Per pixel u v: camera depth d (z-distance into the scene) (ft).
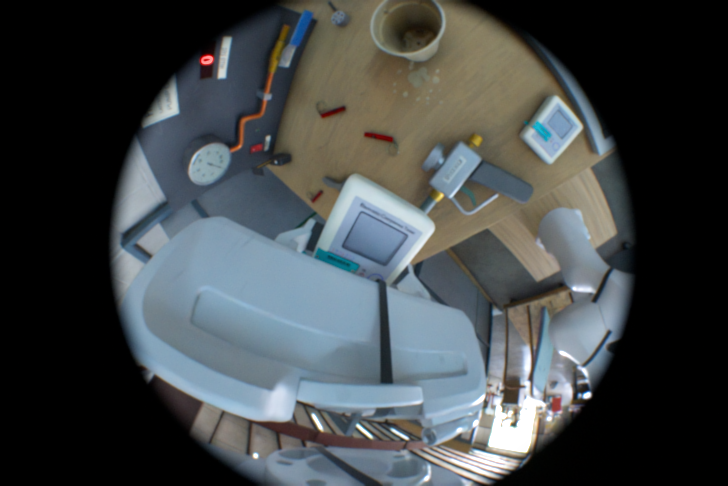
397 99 0.739
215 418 9.920
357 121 0.919
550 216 1.105
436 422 0.185
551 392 10.199
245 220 1.942
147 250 1.183
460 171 0.743
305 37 0.531
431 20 0.309
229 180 1.960
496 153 0.706
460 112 0.656
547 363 3.165
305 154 1.256
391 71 0.631
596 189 0.701
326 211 1.628
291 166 1.410
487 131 0.655
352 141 1.033
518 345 6.280
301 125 1.072
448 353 0.275
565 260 0.836
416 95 0.686
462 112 0.651
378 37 0.385
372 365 0.195
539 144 0.497
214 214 1.686
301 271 0.238
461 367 0.261
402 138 0.894
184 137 0.479
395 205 0.326
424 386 0.193
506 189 0.693
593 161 0.386
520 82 0.399
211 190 1.739
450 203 1.044
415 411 0.187
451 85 0.576
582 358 0.425
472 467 13.630
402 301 0.308
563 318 0.646
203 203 1.619
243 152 1.018
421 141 0.861
